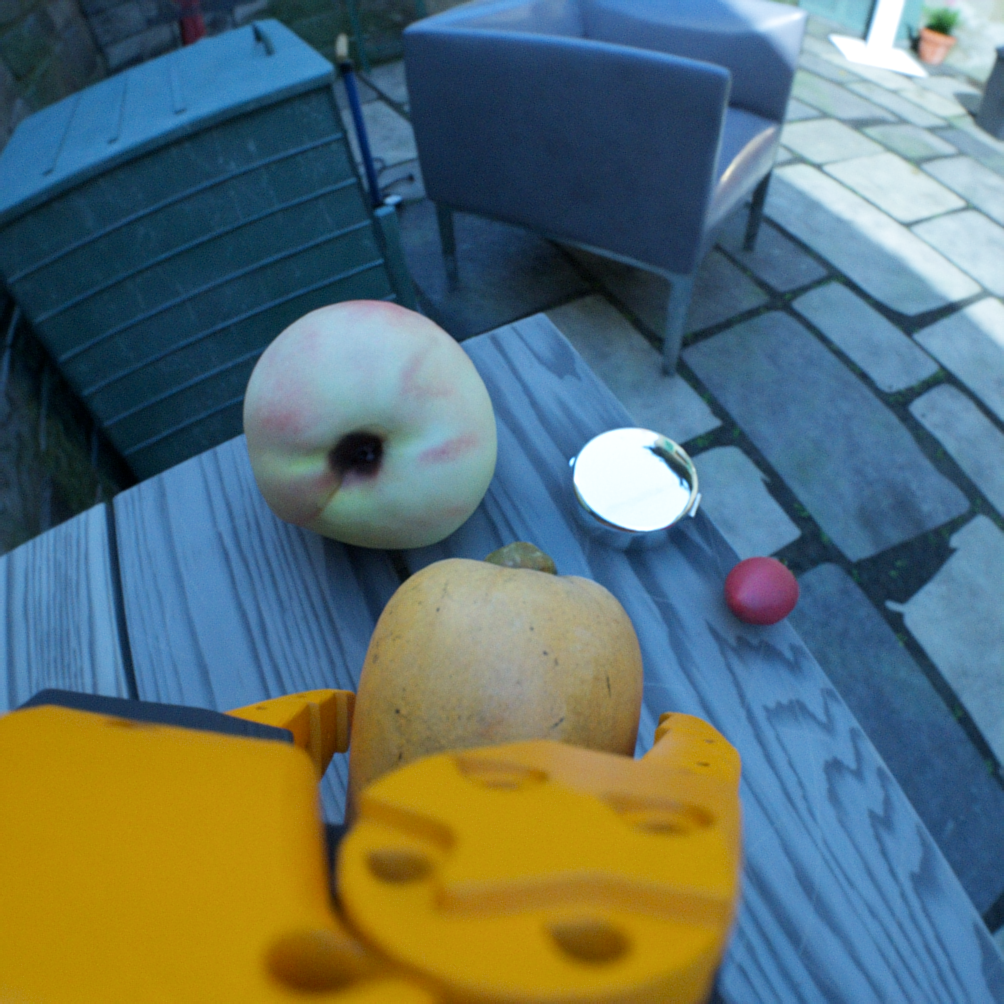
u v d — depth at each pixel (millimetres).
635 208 1055
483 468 177
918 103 2382
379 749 82
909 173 1928
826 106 2287
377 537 174
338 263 890
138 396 889
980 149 2104
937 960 126
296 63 688
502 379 253
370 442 168
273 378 158
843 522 1144
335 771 174
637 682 92
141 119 653
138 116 665
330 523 171
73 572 219
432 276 1649
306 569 212
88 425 996
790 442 1258
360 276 927
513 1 1099
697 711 176
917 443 1234
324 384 153
